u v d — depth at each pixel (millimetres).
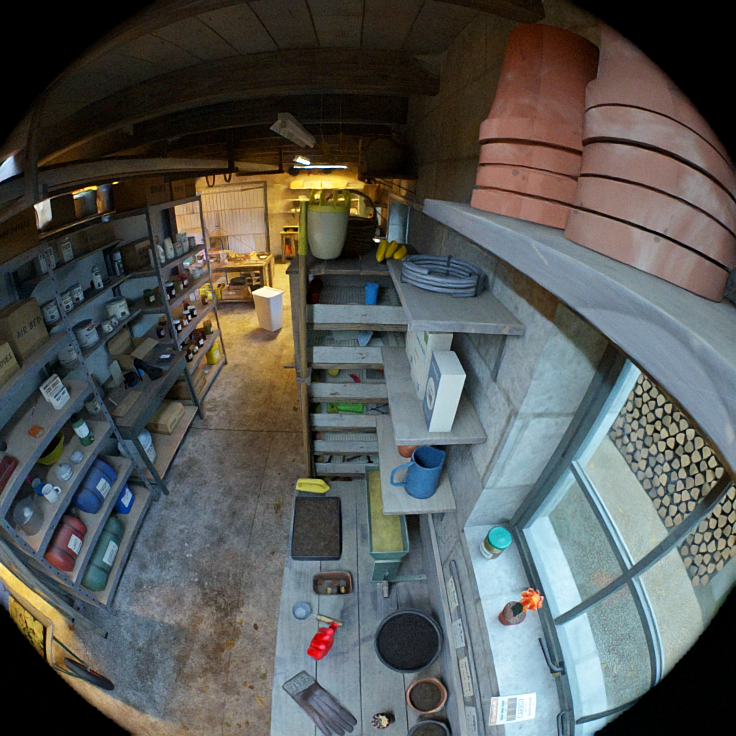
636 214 122
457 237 953
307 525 1267
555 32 151
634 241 129
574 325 487
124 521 1837
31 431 1097
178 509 2146
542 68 183
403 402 837
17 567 710
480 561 764
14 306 1024
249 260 4944
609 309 101
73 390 1430
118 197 1854
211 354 3514
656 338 78
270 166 2967
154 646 1263
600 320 107
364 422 1660
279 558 1927
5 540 887
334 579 1102
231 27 588
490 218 232
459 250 942
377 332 1687
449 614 857
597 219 147
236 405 3229
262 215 7630
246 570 1826
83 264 1794
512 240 177
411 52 881
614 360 498
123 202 1885
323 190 895
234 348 4205
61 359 1541
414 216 1610
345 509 1388
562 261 130
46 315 1345
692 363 64
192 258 5495
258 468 2570
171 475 2407
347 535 1277
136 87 838
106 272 2085
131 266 2248
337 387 1525
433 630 851
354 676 794
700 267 107
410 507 920
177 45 610
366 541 1256
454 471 977
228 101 1544
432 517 1199
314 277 1663
